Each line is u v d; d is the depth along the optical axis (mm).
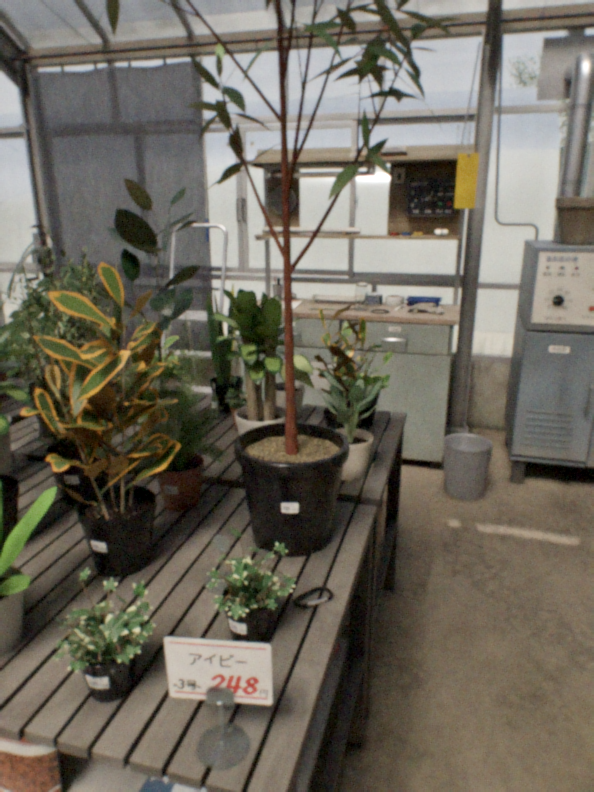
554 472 3209
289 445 1198
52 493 950
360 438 1582
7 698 850
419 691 1749
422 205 3201
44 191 4124
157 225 3883
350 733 1563
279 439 1284
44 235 4195
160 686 870
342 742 1232
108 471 1020
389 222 3341
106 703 840
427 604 2135
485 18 3150
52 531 1288
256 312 1516
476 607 2120
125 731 795
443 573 2318
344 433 1595
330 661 942
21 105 3915
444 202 3167
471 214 3451
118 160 3752
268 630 960
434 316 3025
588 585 2244
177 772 737
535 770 1503
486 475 2914
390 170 3259
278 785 720
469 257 3524
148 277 3983
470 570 2337
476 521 2704
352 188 3644
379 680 1790
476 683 1779
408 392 3117
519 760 1530
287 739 783
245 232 3911
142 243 1591
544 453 2961
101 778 1133
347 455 1173
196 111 3543
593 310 2706
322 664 912
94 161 3870
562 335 2774
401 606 2124
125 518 1075
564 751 1556
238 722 809
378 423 1940
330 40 780
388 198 3305
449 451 2881
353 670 1425
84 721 810
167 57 3711
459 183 2924
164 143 3692
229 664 727
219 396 2016
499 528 2645
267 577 963
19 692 859
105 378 969
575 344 2770
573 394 2839
